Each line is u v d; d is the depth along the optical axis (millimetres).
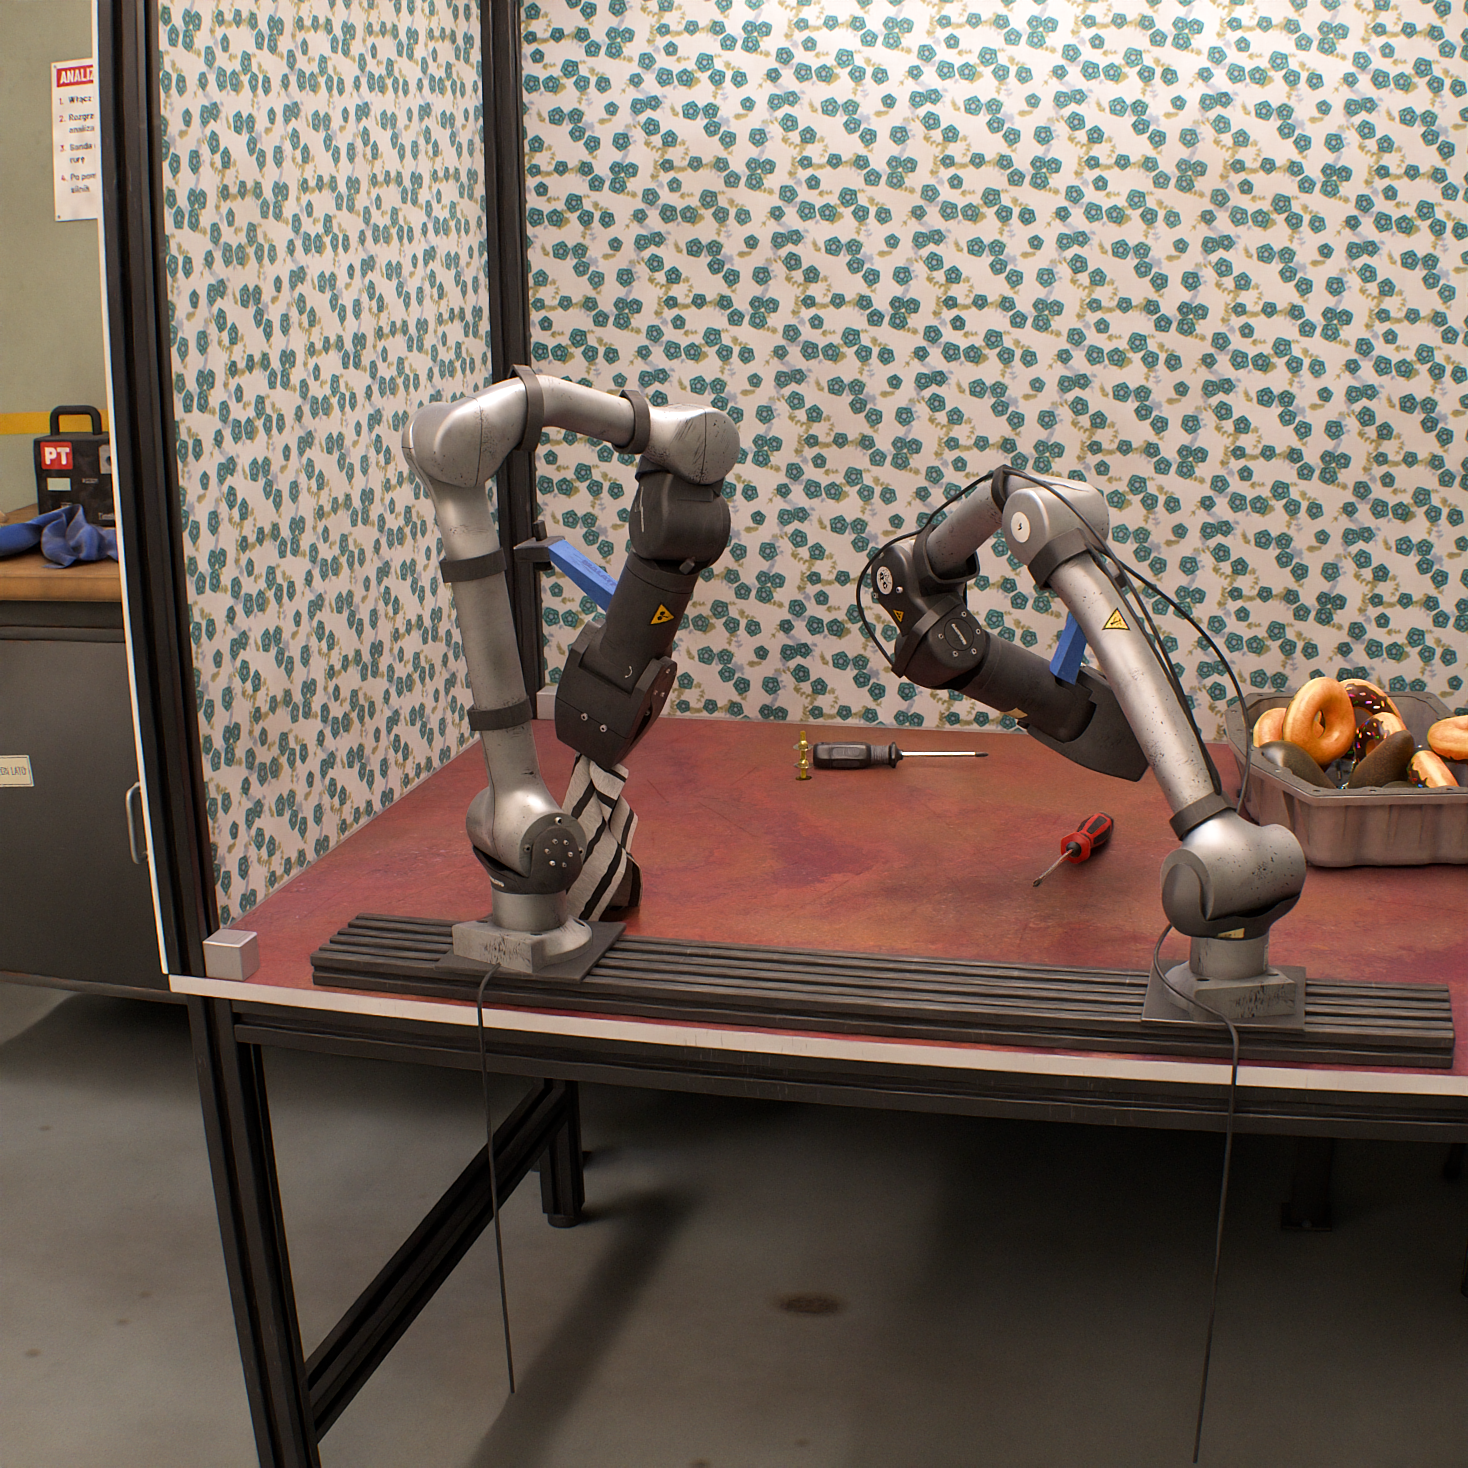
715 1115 3235
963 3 2361
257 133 1953
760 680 2657
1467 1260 2555
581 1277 2757
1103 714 2000
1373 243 2312
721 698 2677
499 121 2515
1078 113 2363
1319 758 2260
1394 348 2339
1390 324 2333
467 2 2433
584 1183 3023
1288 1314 2578
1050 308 2436
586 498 2652
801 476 2572
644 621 1854
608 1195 2986
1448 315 2311
